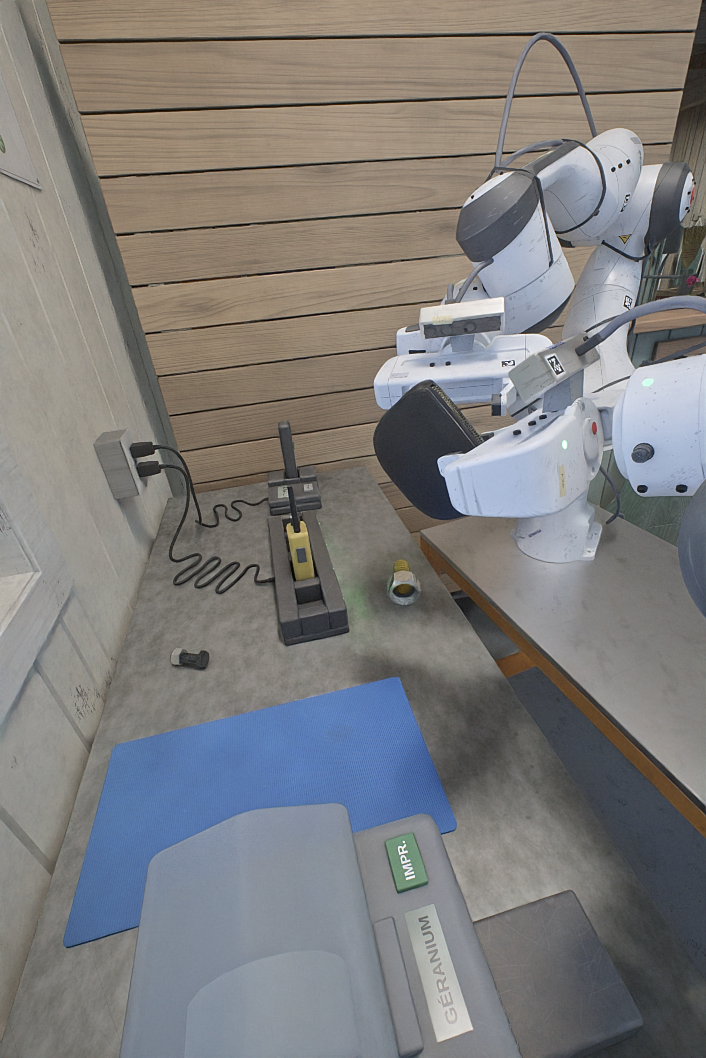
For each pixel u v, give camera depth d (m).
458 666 0.619
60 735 0.532
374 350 1.154
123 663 0.675
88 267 0.946
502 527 1.110
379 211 1.010
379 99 0.918
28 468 0.570
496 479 0.294
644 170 0.728
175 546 0.958
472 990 0.280
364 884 0.332
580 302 0.835
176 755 0.535
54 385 0.686
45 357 0.674
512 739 0.521
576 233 0.675
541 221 0.518
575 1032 0.304
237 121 0.885
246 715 0.575
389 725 0.546
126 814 0.480
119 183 0.890
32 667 0.503
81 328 0.843
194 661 0.649
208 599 0.792
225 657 0.669
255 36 0.835
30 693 0.490
